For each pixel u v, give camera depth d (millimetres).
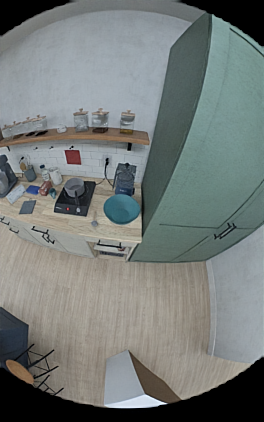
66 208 842
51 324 774
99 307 1062
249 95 133
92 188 983
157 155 654
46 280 1158
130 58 396
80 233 769
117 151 942
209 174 394
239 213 544
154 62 403
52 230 858
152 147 817
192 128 276
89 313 991
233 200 480
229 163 339
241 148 281
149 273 1409
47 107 640
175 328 879
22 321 642
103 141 880
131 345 736
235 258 973
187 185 450
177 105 353
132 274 1389
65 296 1080
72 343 658
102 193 1035
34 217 792
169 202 525
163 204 539
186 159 357
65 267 1334
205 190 458
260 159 279
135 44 305
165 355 594
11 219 861
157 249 1024
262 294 394
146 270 1436
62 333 727
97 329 860
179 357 531
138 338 809
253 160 295
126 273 1392
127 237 788
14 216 760
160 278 1366
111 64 434
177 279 1354
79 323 877
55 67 395
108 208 873
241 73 91
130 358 494
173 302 1137
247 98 145
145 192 929
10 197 799
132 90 578
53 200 927
